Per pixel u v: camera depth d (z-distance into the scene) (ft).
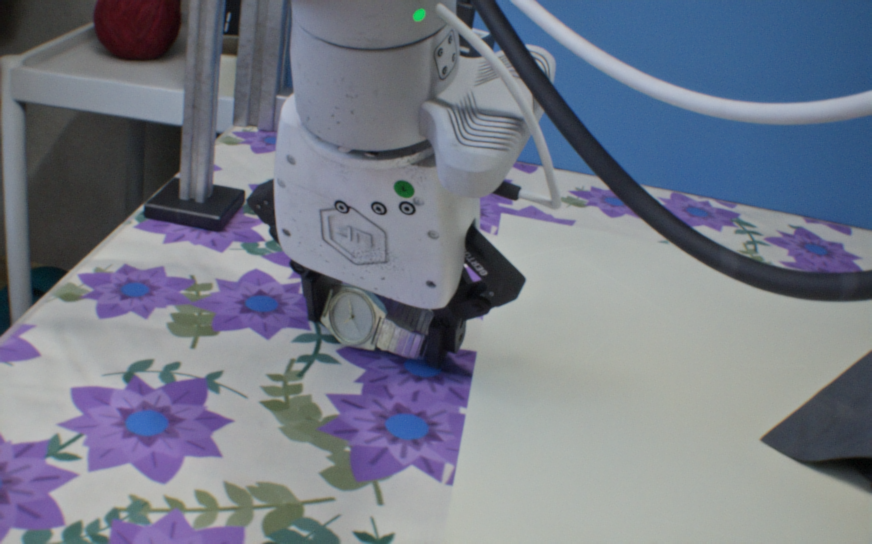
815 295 0.646
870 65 2.700
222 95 3.568
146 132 5.171
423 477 1.500
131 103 3.366
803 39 2.701
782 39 2.711
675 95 0.692
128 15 3.735
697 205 2.863
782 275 0.669
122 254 2.042
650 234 2.587
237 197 2.319
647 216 0.766
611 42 2.790
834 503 1.559
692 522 1.474
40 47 3.661
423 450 1.566
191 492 1.382
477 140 1.260
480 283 1.658
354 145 1.345
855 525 1.507
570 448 1.622
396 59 1.244
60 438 1.442
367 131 1.322
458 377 1.788
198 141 2.195
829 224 2.898
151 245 2.101
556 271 2.273
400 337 1.775
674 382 1.872
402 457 1.540
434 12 1.225
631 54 2.796
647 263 2.395
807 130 2.811
